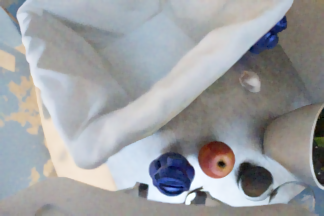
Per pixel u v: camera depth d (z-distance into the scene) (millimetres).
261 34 82
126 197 82
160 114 76
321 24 165
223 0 147
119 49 290
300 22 213
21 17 102
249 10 107
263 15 77
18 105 965
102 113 107
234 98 281
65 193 68
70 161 1128
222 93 284
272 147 218
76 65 140
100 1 192
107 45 273
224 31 78
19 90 1024
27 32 96
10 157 703
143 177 266
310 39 210
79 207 59
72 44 189
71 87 95
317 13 160
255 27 75
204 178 259
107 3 204
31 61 88
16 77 1016
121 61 291
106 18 219
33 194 53
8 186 575
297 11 204
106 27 230
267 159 255
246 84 269
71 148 73
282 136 190
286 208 66
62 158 1136
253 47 278
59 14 149
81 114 94
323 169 128
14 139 806
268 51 294
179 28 288
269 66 287
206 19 195
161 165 199
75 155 71
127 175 268
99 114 102
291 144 166
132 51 298
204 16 195
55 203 55
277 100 274
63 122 80
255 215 66
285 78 280
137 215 65
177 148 272
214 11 171
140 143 277
